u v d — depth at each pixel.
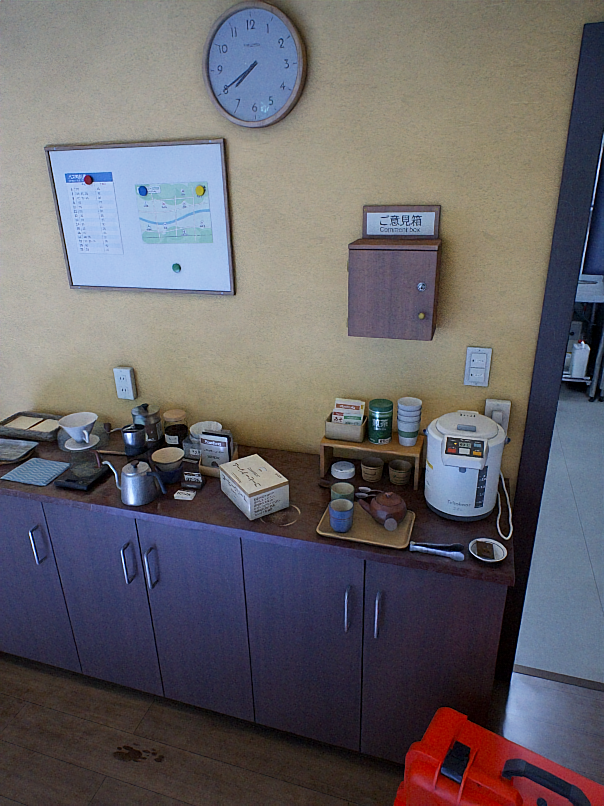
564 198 1.434
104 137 1.768
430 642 1.512
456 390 1.728
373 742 1.730
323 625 1.609
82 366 2.146
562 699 2.003
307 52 1.501
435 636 1.499
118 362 2.086
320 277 1.725
